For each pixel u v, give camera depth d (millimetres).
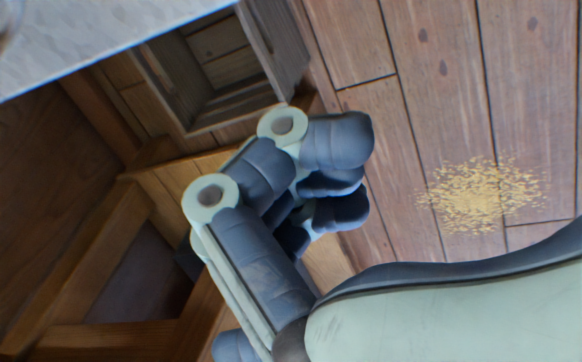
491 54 1036
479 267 81
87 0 287
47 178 1298
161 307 1662
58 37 311
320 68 1155
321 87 1194
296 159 107
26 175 1247
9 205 1206
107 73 1314
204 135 1403
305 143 105
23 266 1235
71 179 1363
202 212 99
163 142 1407
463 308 76
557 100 1079
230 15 1110
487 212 1374
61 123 1339
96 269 1193
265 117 107
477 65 1061
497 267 80
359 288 79
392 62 1102
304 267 1434
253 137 106
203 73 1227
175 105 1134
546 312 74
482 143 1208
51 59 326
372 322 77
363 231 1558
